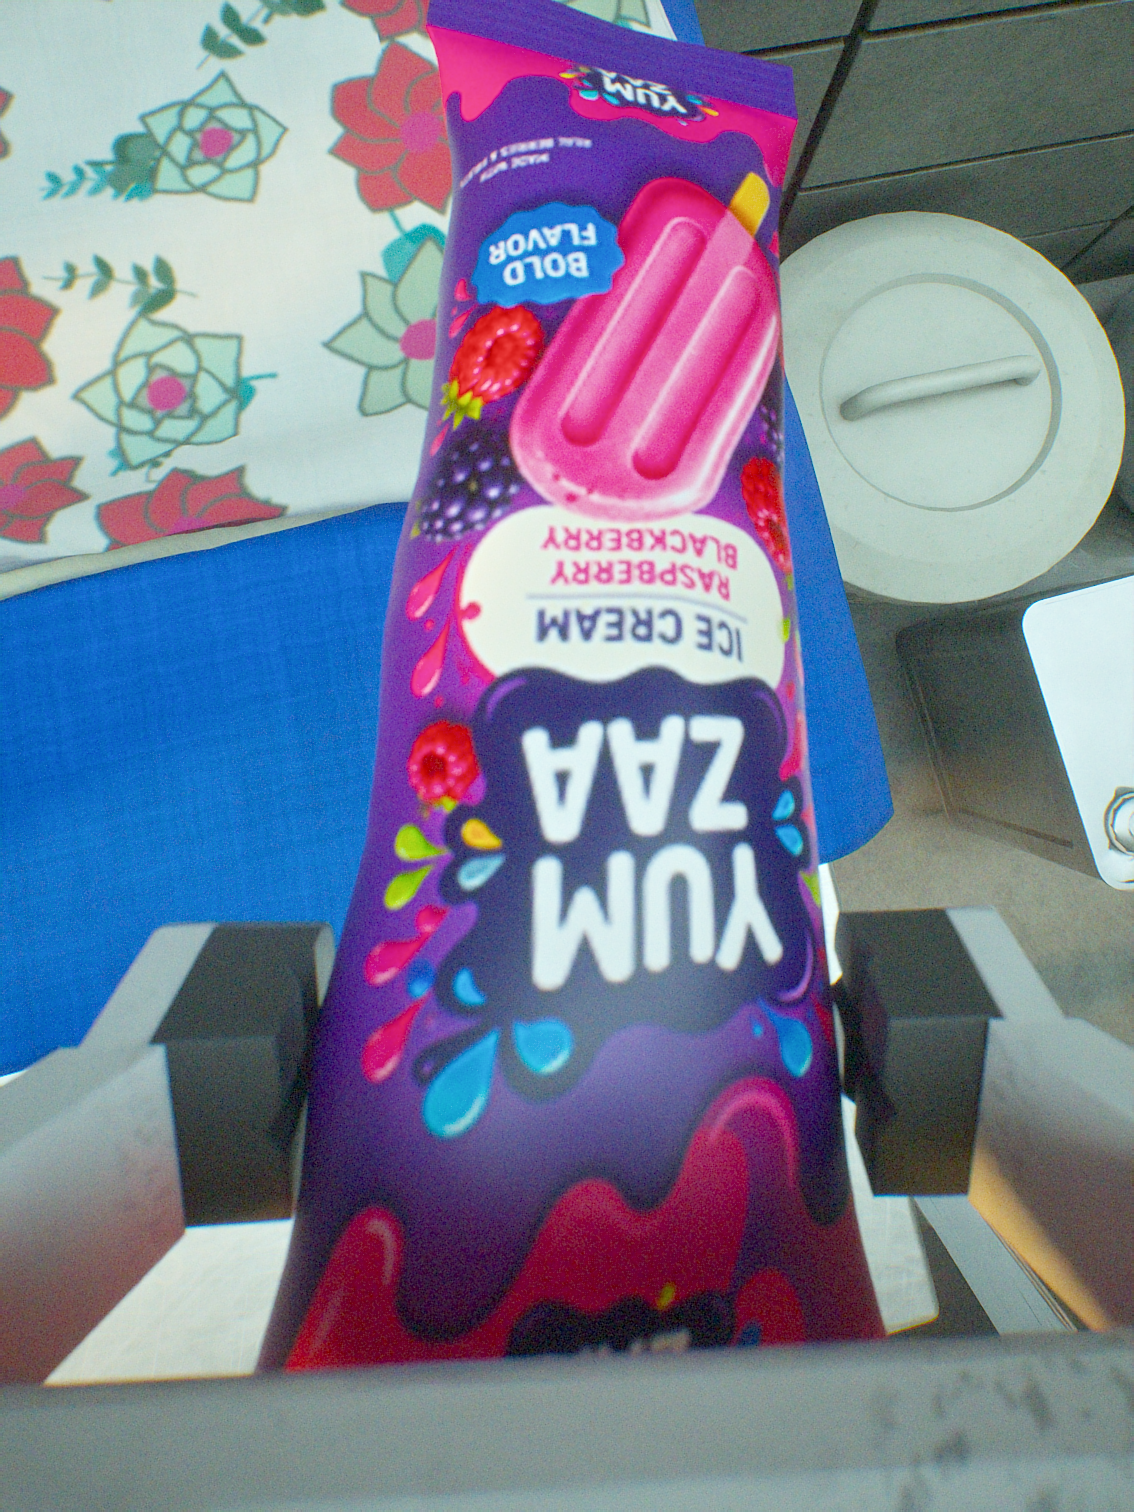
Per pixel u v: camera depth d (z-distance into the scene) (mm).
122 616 354
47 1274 70
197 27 372
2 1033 330
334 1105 80
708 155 137
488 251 121
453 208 134
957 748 1071
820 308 830
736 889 88
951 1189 86
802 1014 88
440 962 82
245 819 346
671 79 160
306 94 371
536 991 80
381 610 360
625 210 124
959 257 847
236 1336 322
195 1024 79
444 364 118
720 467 111
